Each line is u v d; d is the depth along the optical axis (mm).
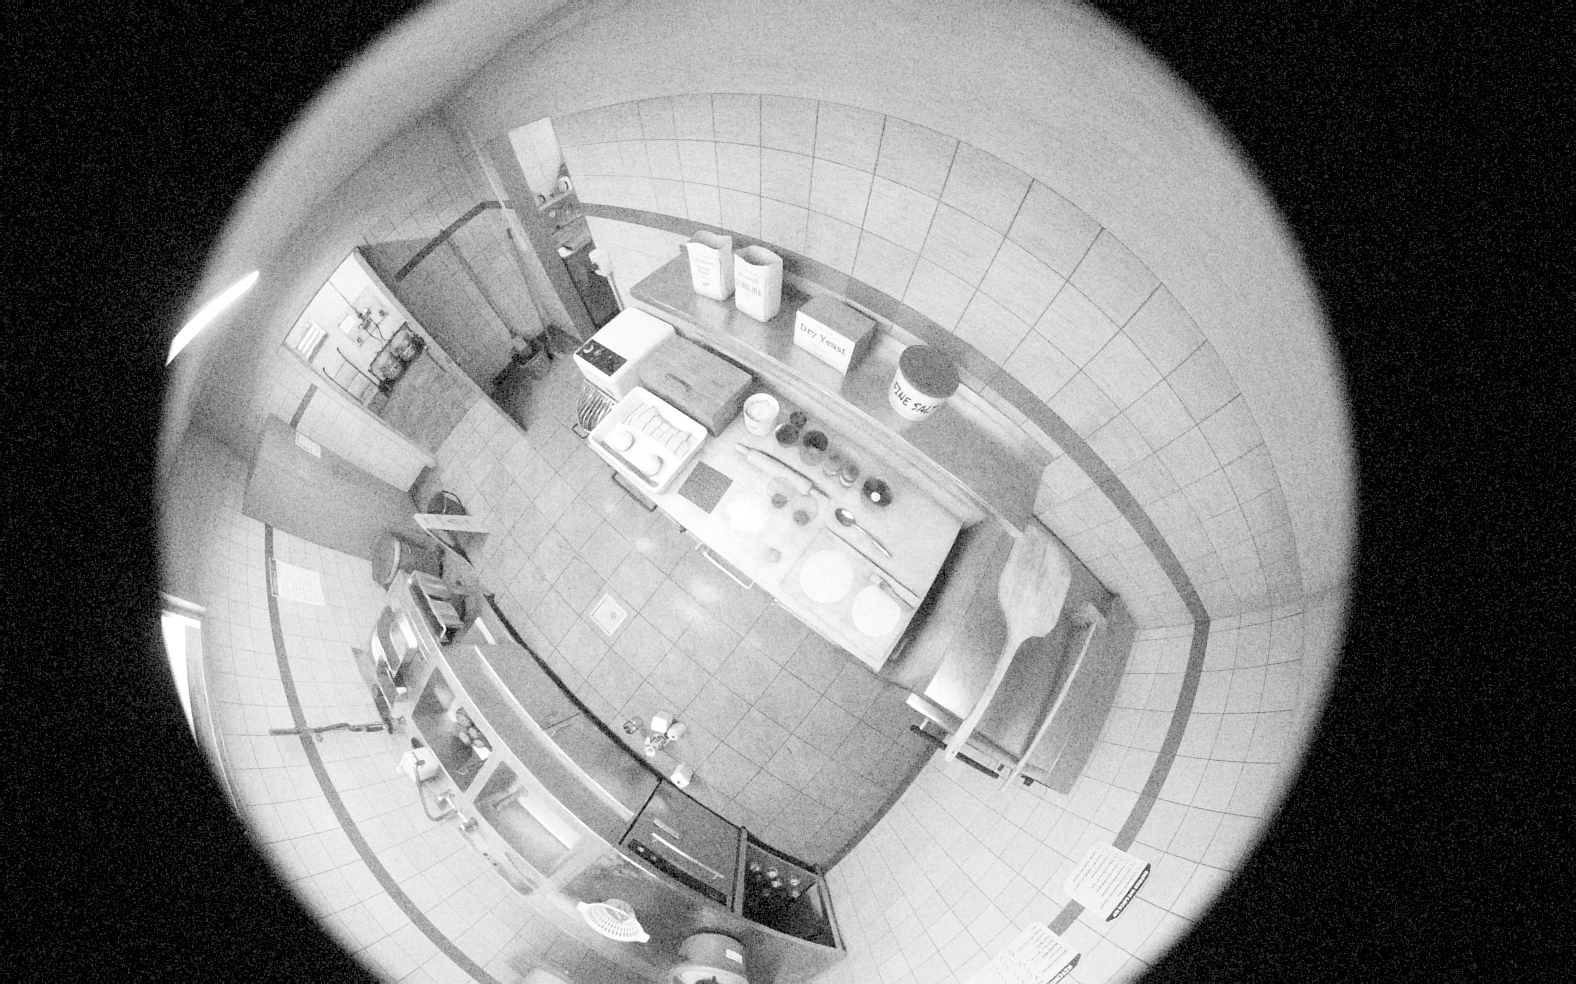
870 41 187
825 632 1134
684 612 2019
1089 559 847
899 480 1306
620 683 1873
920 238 549
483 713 1013
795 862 1464
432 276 1405
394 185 634
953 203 430
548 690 1594
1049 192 276
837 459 1218
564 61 319
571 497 2255
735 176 648
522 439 2419
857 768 1693
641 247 1122
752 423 1289
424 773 770
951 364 700
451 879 431
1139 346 343
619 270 1355
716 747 1756
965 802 1083
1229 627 315
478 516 2215
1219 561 348
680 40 269
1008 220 383
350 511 1282
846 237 662
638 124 565
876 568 1182
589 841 850
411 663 1039
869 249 655
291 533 794
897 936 600
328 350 1647
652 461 1282
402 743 838
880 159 433
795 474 1258
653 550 2138
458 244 1417
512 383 2621
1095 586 831
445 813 700
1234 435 210
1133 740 516
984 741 796
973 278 544
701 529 1251
